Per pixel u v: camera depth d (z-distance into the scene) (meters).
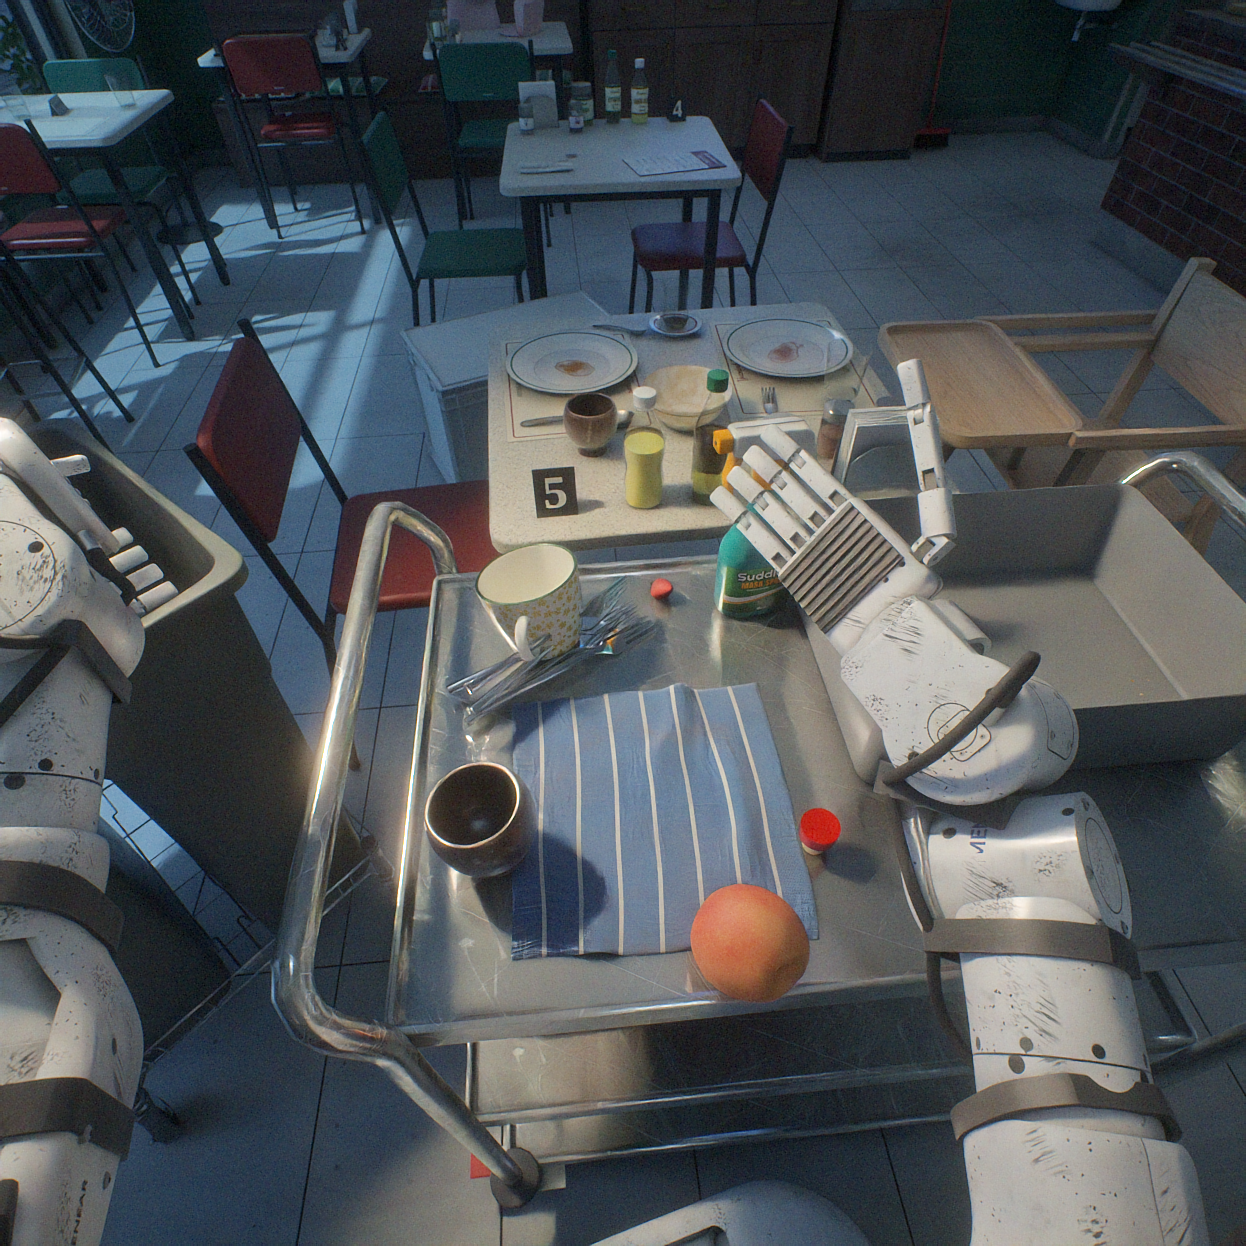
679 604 0.817
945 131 4.698
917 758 0.390
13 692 0.352
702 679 0.745
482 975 0.555
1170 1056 0.830
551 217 4.009
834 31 4.252
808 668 0.753
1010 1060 0.347
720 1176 1.149
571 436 1.138
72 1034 0.313
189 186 3.146
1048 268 3.472
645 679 0.746
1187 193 3.071
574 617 0.728
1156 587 0.751
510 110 4.272
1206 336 1.323
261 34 3.725
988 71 4.751
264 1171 1.160
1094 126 4.583
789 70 4.285
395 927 0.568
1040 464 1.458
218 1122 1.205
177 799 0.930
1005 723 0.378
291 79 3.383
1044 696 0.409
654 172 2.140
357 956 1.380
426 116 4.255
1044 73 4.788
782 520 0.542
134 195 2.997
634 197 2.184
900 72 4.286
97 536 0.449
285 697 1.797
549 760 0.682
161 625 0.768
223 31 4.196
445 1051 1.271
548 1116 0.780
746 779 0.659
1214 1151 1.164
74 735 0.375
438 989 0.549
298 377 2.857
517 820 0.550
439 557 0.822
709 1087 0.795
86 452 0.997
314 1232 1.109
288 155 4.332
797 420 0.661
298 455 2.496
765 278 3.426
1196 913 0.580
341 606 1.367
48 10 3.478
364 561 0.690
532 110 2.400
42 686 0.368
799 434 0.654
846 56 4.206
